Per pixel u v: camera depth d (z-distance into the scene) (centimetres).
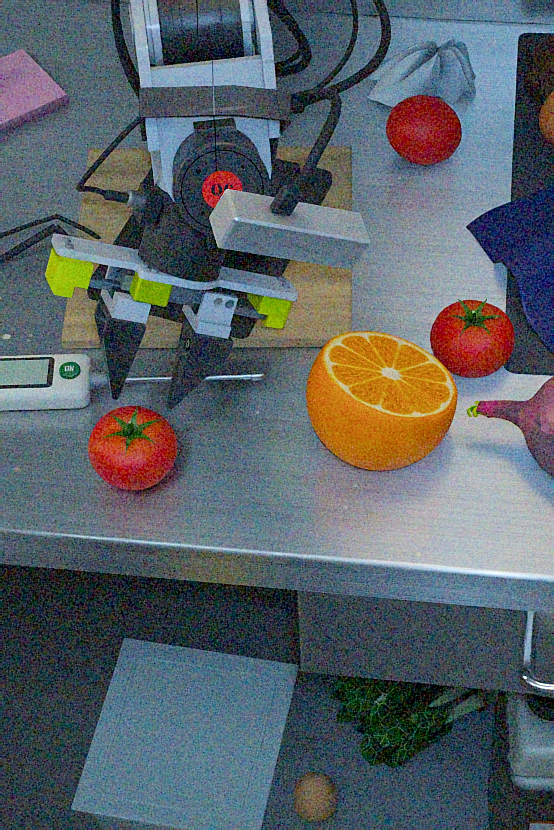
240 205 98.8
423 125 135.8
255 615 187.7
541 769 147.5
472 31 150.6
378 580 116.1
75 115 145.4
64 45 151.5
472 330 121.7
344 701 179.1
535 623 120.1
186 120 105.9
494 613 119.9
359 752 176.5
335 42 150.3
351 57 148.9
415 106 136.5
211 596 189.5
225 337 115.1
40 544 118.2
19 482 120.3
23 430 123.3
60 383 123.4
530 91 143.7
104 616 188.4
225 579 118.3
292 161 138.9
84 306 129.4
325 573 116.3
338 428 114.2
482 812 171.7
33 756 177.6
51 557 119.1
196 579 118.8
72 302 129.7
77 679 183.4
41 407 123.8
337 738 177.7
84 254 110.8
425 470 119.7
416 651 124.7
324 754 176.5
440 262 132.6
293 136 142.6
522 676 120.0
